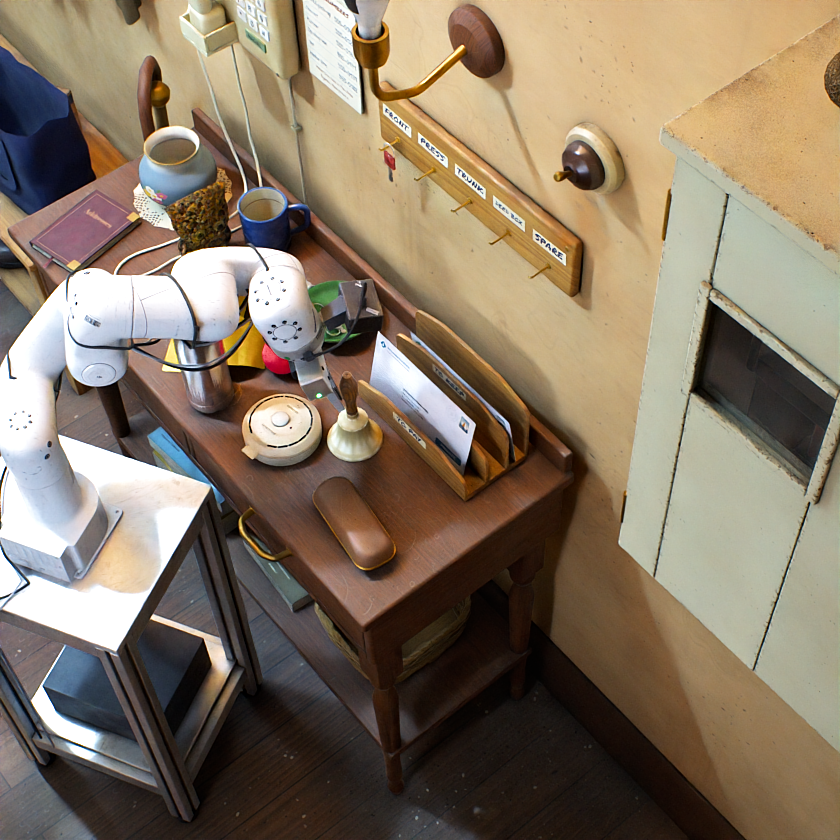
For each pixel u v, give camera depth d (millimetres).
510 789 2649
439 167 1978
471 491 2092
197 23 2194
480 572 2175
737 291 1218
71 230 2417
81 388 3202
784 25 1328
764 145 1147
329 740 2716
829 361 1168
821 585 1362
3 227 2920
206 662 2618
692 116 1170
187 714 2594
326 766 2685
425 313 2150
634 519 1603
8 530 2114
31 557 2123
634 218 1695
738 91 1186
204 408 2181
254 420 2148
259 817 2631
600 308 1870
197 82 2576
